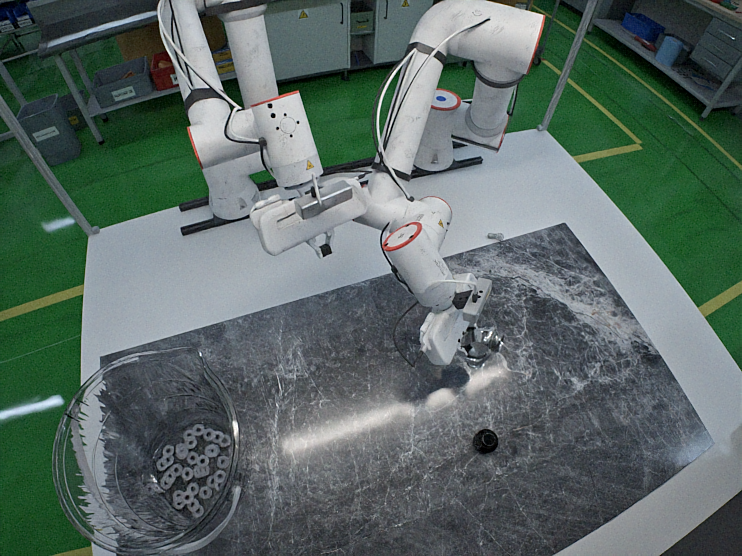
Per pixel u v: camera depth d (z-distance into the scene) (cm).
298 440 77.3
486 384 84.9
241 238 106.5
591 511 69.2
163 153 245.9
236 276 99.5
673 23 346.2
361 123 265.5
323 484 72.6
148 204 219.3
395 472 74.2
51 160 237.3
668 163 259.8
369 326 92.3
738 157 275.6
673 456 74.5
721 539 56.0
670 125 291.9
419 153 117.6
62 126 223.6
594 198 120.0
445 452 76.6
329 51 270.0
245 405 80.9
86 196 223.4
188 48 63.2
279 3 228.7
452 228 110.4
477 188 120.0
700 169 259.6
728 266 205.8
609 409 81.3
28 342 166.5
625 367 87.1
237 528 67.1
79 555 117.9
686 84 304.9
